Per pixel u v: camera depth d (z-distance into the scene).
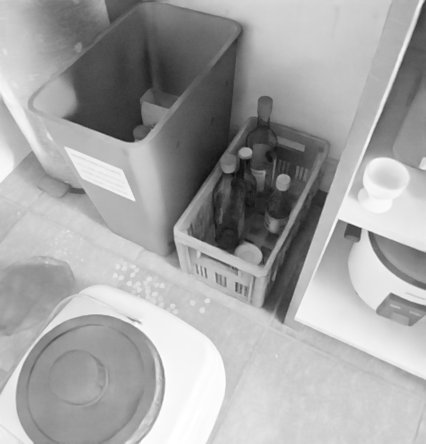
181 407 0.453
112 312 0.516
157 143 0.658
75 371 0.395
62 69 0.723
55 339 0.456
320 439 0.762
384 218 0.479
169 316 0.517
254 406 0.800
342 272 0.834
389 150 0.536
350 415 0.782
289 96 0.904
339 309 0.791
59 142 0.726
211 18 0.798
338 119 0.888
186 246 0.818
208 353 0.494
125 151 0.633
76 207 1.082
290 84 0.877
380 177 0.475
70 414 0.412
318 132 0.947
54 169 1.034
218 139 0.939
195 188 0.936
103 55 0.796
